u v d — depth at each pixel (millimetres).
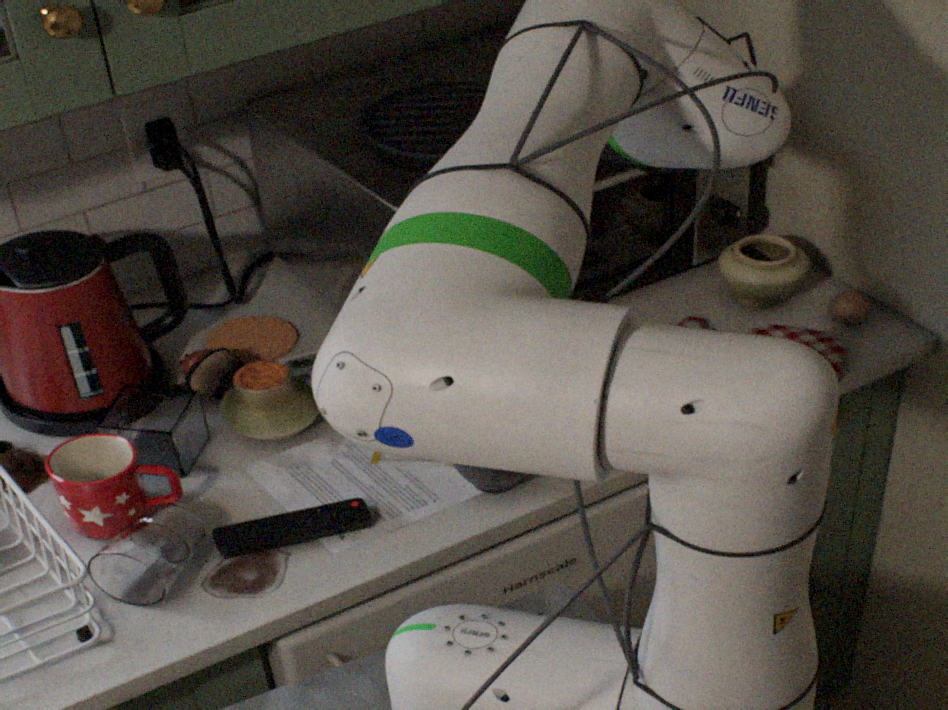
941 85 1729
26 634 1499
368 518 1686
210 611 1612
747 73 1195
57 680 1546
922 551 2160
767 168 2037
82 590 1544
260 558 1669
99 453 1716
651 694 1202
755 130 1319
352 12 1590
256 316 2004
